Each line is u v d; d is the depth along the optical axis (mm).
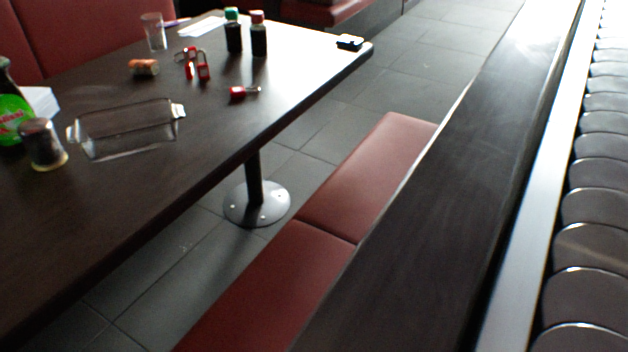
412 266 325
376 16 3463
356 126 2460
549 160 458
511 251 357
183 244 1749
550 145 480
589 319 311
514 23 747
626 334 302
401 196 389
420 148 1496
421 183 403
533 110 510
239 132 1073
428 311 295
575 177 441
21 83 1566
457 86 2852
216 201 1957
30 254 760
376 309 296
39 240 786
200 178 928
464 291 308
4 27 1459
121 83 1292
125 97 1222
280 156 2231
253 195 1870
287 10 2848
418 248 340
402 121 1639
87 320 1474
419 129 1592
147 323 1465
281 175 2106
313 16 2762
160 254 1708
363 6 3025
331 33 2888
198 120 1120
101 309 1509
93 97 1223
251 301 1005
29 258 753
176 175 937
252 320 965
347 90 2811
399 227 358
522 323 305
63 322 1468
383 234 352
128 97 1222
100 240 786
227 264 1667
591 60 685
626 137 499
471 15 3978
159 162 975
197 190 920
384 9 3561
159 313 1496
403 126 1610
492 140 460
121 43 1872
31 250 767
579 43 715
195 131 1078
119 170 952
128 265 1664
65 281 713
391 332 282
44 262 745
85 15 1690
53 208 855
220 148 1018
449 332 282
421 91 2795
